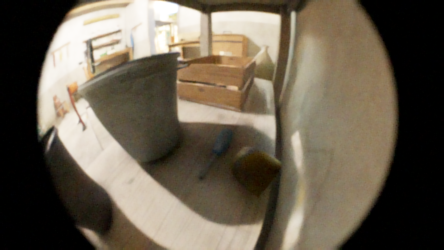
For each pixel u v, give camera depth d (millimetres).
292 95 545
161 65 156
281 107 791
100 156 213
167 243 88
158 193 177
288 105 601
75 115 760
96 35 1190
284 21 456
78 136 474
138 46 2339
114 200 127
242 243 99
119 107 128
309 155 238
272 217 260
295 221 142
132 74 119
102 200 92
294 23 467
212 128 355
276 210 275
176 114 266
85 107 957
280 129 666
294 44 527
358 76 76
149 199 160
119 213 106
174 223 129
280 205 270
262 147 289
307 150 260
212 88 417
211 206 167
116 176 181
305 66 368
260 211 151
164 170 227
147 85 148
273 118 398
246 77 372
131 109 144
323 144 185
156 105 181
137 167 220
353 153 78
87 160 344
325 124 195
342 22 72
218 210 160
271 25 1202
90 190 74
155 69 147
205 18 629
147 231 98
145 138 191
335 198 75
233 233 118
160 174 216
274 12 468
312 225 82
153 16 1832
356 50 64
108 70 209
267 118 398
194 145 297
